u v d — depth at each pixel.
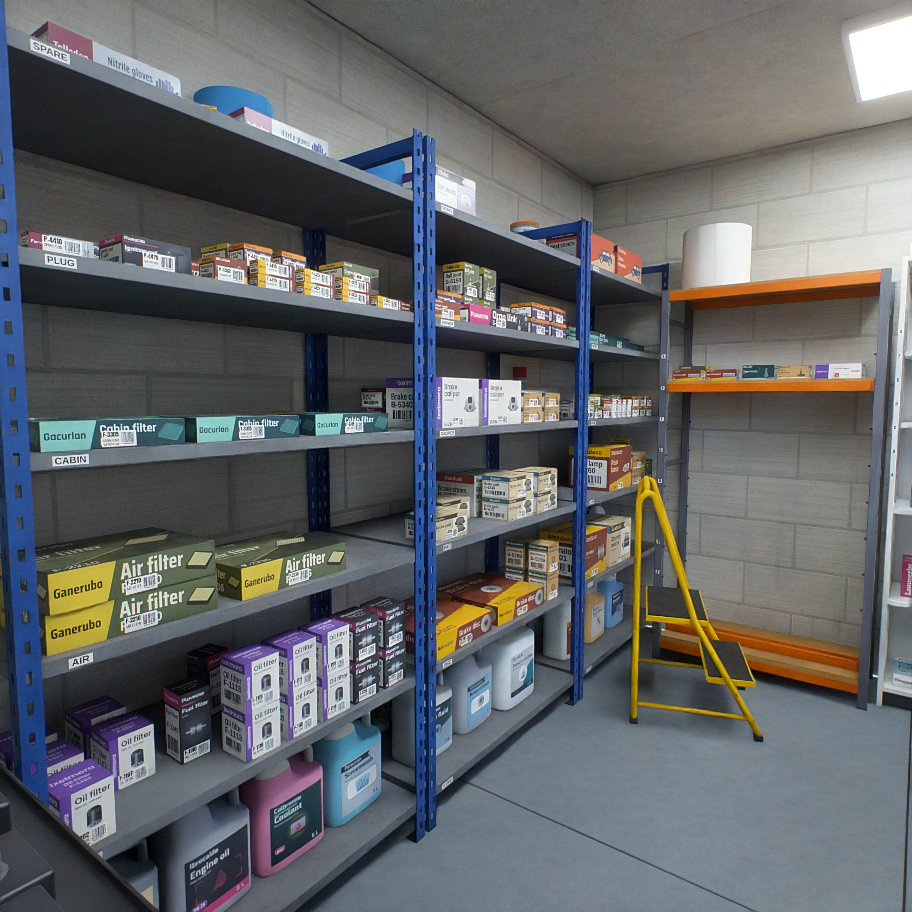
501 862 1.747
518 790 2.069
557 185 3.250
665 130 2.843
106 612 1.110
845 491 2.949
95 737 1.281
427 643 1.821
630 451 3.068
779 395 3.089
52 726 1.450
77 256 1.025
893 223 2.773
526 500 2.270
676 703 2.660
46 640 1.038
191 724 1.362
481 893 1.638
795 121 2.750
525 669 2.431
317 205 1.710
